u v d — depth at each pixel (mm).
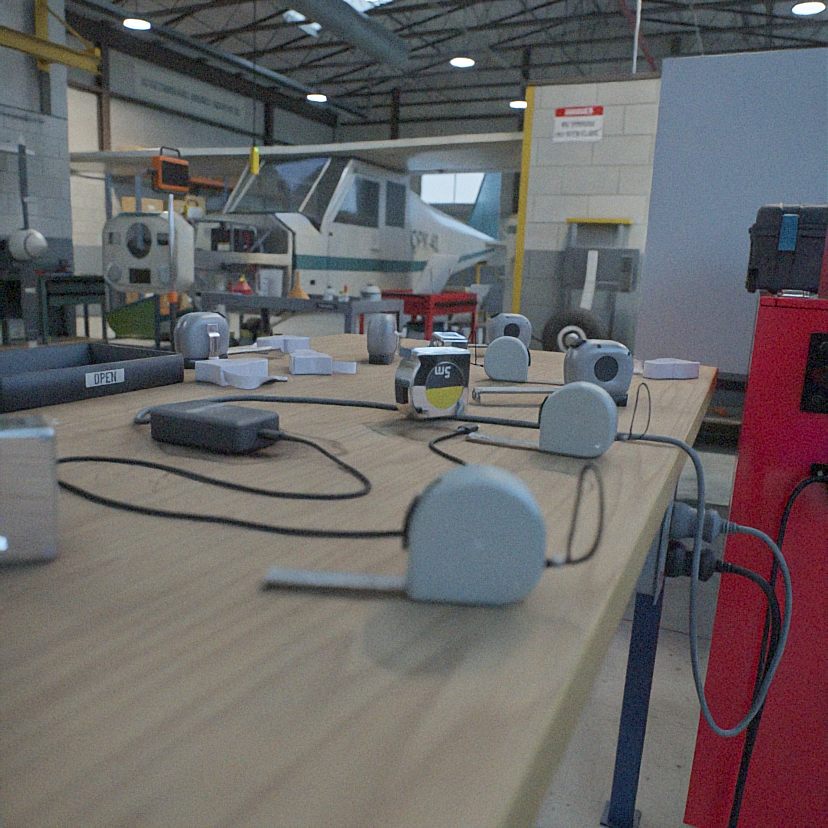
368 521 415
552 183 5221
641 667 1297
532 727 232
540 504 458
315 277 5846
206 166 7248
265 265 5668
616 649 2035
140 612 296
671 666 1955
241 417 551
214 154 6655
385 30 10685
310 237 5709
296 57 14917
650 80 4817
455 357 691
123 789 196
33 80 7105
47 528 335
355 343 1365
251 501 440
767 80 2359
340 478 496
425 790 201
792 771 1074
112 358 900
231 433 536
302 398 759
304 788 200
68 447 545
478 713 238
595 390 564
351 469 510
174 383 840
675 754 1588
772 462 1017
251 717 231
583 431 572
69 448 542
